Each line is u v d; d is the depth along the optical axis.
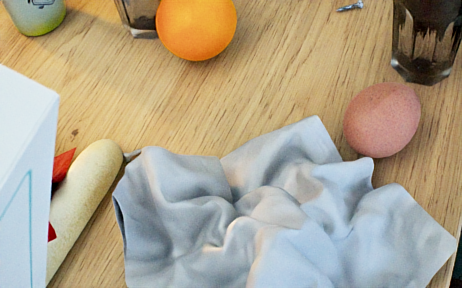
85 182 0.519
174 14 0.575
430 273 0.458
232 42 0.641
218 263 0.435
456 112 0.567
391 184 0.496
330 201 0.455
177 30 0.577
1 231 0.200
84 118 0.597
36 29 0.661
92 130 0.588
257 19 0.659
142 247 0.473
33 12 0.639
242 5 0.674
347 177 0.491
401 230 0.489
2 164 0.181
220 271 0.437
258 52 0.630
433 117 0.566
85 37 0.665
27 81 0.196
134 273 0.486
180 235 0.482
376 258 0.472
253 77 0.611
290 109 0.584
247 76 0.612
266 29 0.649
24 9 0.633
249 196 0.482
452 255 0.482
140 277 0.478
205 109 0.592
